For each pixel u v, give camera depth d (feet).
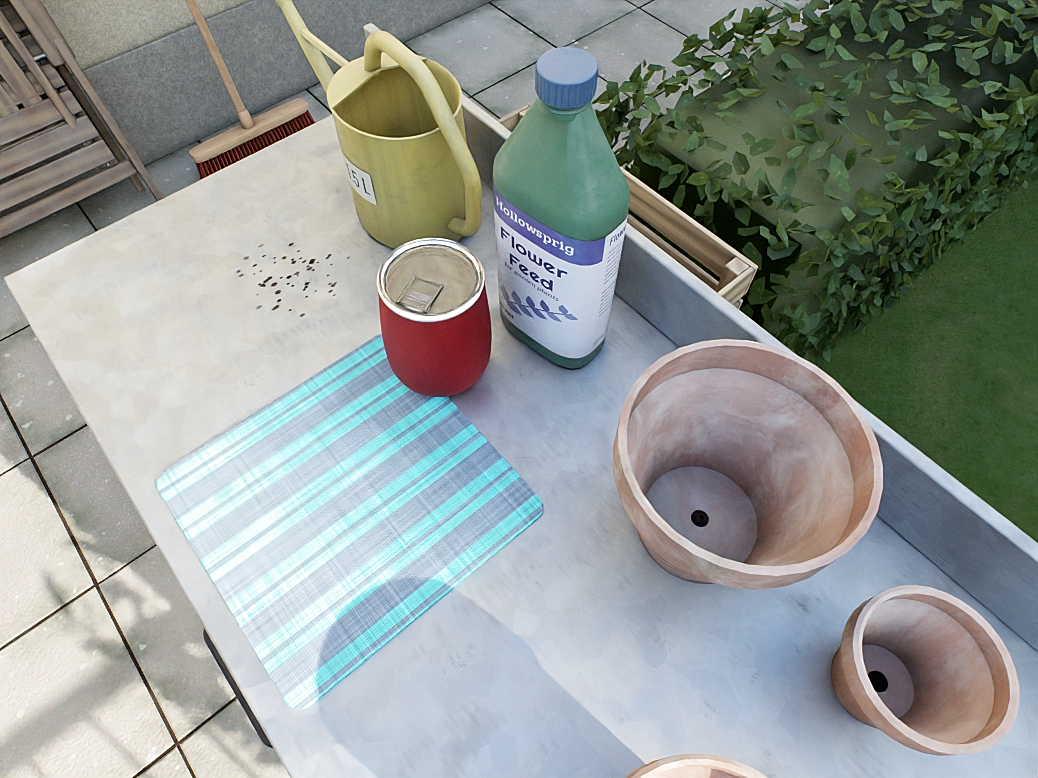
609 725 1.451
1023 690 1.480
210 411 1.862
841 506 1.353
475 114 2.110
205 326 2.014
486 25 7.913
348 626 1.556
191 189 2.318
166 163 6.723
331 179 2.338
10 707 4.167
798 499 1.509
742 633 1.547
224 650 1.537
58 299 2.072
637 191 3.197
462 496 1.719
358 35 7.290
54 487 4.926
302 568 1.627
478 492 1.724
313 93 7.285
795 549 1.387
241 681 1.503
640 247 1.823
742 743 1.431
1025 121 4.500
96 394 1.894
